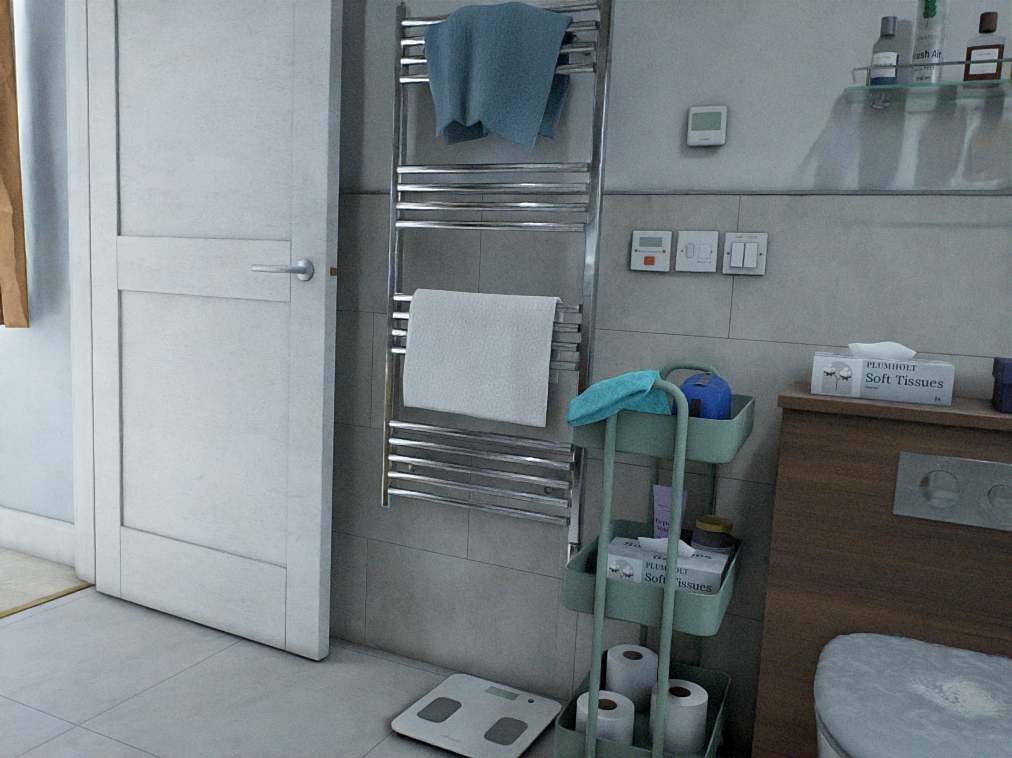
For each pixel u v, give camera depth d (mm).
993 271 1548
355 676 2080
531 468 1991
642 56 1796
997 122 1531
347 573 2255
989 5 1520
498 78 1787
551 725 1895
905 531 1423
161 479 2356
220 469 2246
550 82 1763
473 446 2052
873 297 1638
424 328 1943
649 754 1468
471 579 2091
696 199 1766
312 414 2068
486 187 1860
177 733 1790
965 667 1242
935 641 1420
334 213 2016
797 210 1683
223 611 2274
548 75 1764
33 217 2670
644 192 1810
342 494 2237
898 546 1430
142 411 2366
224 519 2256
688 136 1754
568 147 1886
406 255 2082
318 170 1991
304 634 2147
